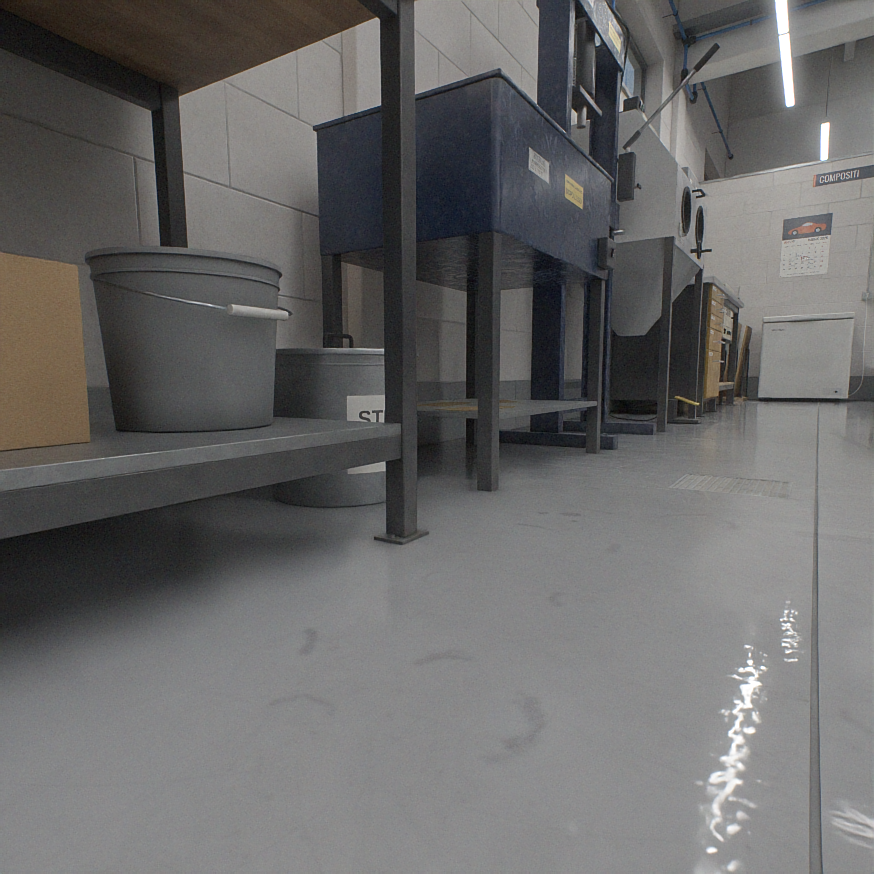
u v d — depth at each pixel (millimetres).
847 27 4872
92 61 1105
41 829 372
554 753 437
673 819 376
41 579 815
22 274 624
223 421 829
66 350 664
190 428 811
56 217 1190
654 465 1815
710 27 5287
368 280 1909
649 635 633
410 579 803
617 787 403
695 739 456
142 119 1325
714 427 3119
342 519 1137
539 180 1509
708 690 525
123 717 487
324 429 858
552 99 2213
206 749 444
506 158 1349
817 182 6185
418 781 408
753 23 5114
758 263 6520
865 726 477
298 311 1741
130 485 588
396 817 375
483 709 493
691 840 360
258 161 1593
